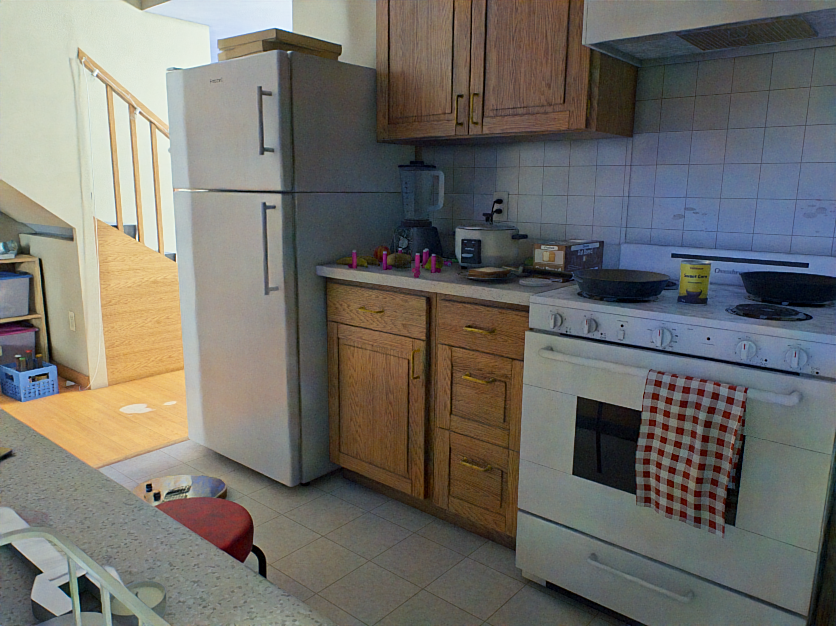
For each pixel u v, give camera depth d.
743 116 1.977
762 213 1.982
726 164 2.028
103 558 0.507
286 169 2.280
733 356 1.464
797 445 1.390
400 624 1.787
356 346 2.390
